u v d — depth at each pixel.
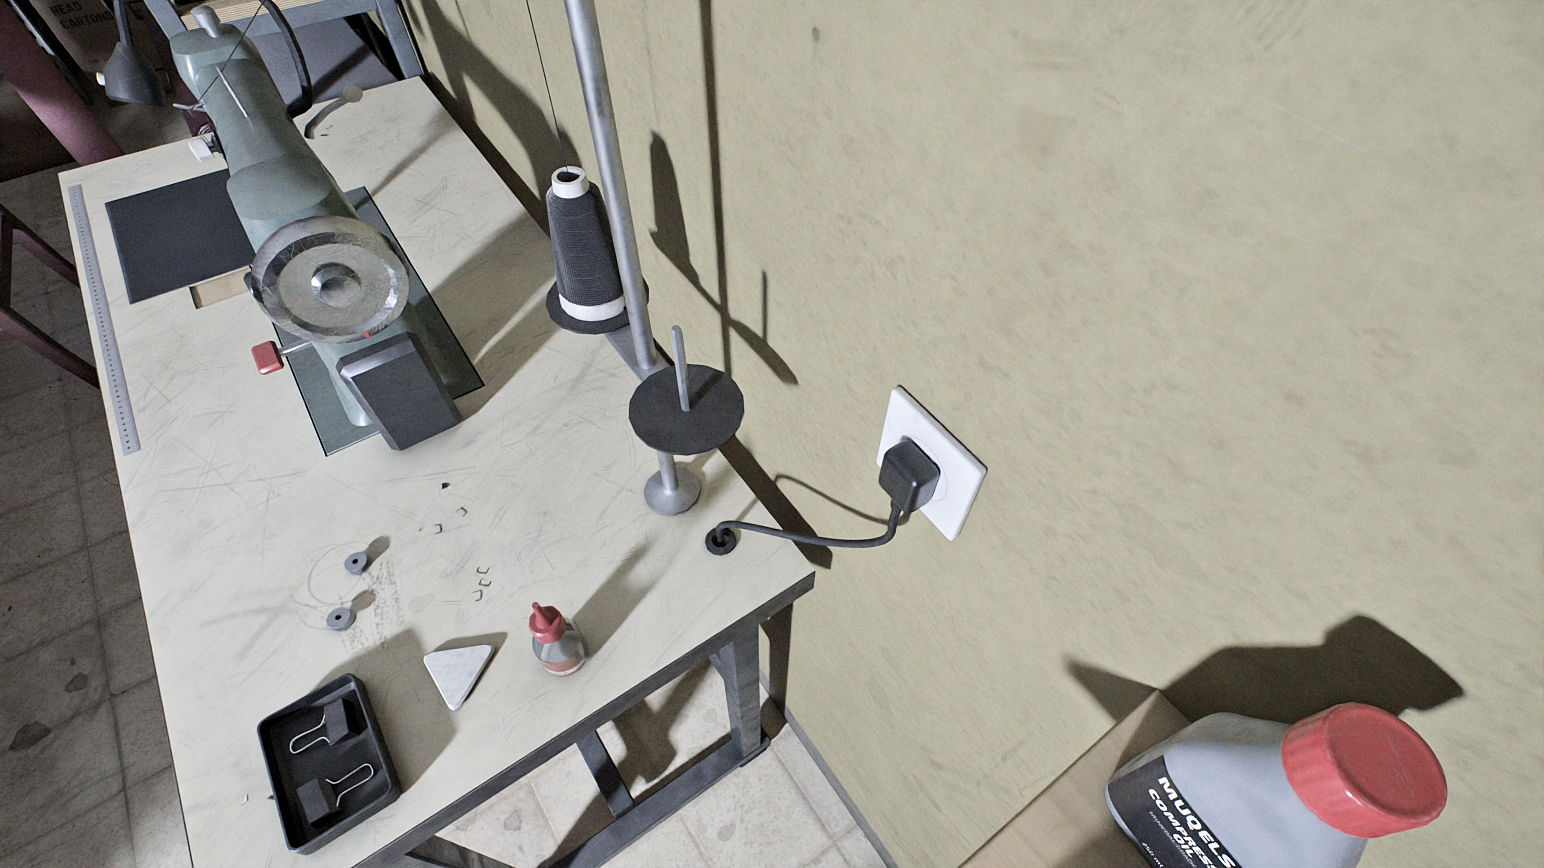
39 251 1.759
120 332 0.883
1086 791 0.363
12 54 2.016
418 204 1.044
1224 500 0.301
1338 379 0.240
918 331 0.429
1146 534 0.349
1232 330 0.263
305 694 0.626
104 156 2.281
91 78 2.526
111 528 1.583
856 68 0.366
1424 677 0.264
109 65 0.814
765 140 0.471
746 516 0.739
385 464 0.771
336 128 1.162
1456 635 0.247
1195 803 0.291
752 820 1.258
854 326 0.488
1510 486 0.214
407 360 0.700
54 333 1.933
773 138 0.462
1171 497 0.325
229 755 0.596
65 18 2.393
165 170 1.086
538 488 0.756
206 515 0.731
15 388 1.818
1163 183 0.259
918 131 0.351
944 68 0.319
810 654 0.985
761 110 0.458
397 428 0.748
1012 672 0.528
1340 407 0.244
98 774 1.288
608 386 0.841
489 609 0.675
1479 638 0.241
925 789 0.835
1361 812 0.225
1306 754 0.239
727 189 0.549
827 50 0.378
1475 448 0.216
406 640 0.656
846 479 0.616
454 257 0.975
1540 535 0.213
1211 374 0.279
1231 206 0.243
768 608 0.696
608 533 0.725
